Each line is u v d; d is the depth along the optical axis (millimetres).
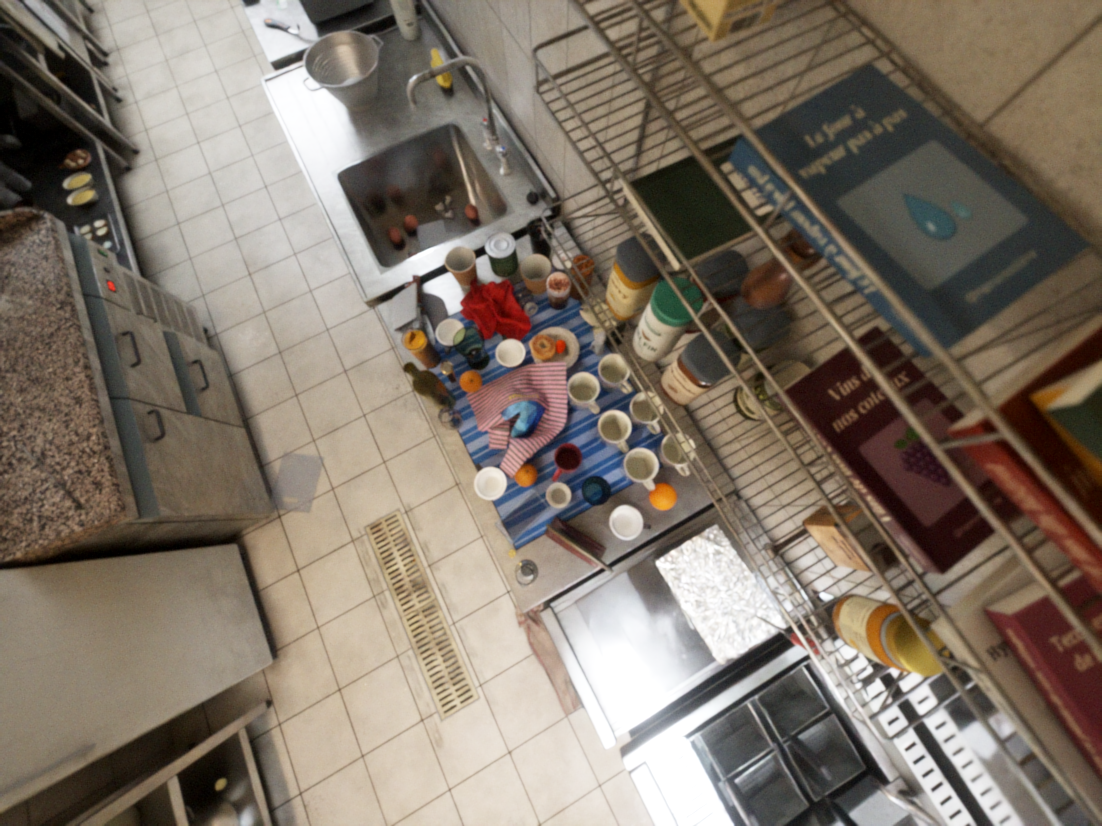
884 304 303
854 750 1021
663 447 1178
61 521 1210
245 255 2406
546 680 1789
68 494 1224
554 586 1096
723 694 1013
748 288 475
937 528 400
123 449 1364
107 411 1349
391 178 1603
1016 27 321
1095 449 226
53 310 1401
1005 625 368
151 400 1546
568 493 1099
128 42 2902
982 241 302
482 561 1926
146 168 2596
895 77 404
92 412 1299
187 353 1875
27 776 937
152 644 1353
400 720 1761
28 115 2337
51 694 1068
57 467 1254
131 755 1600
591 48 822
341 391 2167
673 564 1102
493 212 1687
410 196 1720
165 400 1611
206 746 1457
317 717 1771
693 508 1142
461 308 1324
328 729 1758
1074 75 307
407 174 1622
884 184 317
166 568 1528
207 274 2377
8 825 1243
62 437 1279
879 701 938
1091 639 253
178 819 1278
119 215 2250
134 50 2880
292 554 1953
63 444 1273
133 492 1323
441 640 1961
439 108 1540
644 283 695
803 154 327
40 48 2096
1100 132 308
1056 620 357
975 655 348
